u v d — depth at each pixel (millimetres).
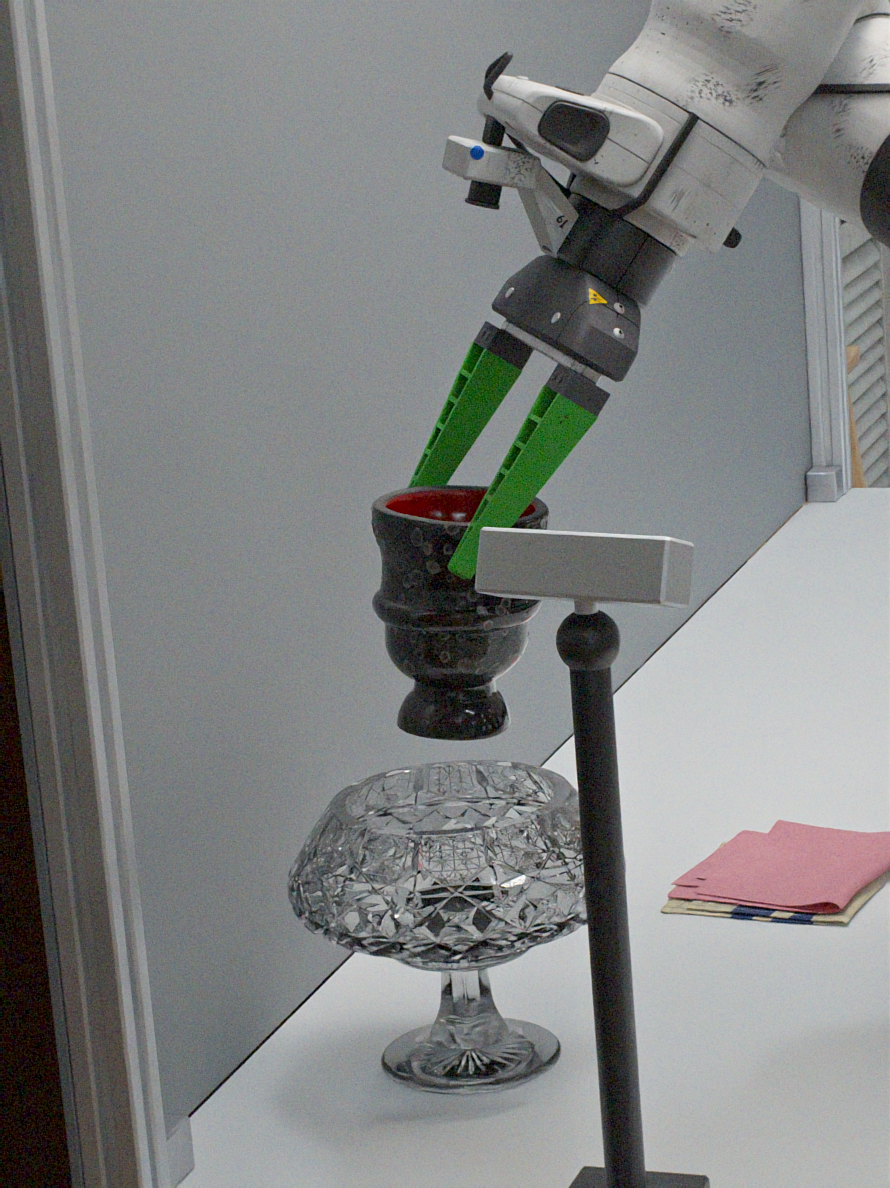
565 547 1289
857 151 1448
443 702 1470
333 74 1687
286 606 1632
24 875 2169
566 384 1396
